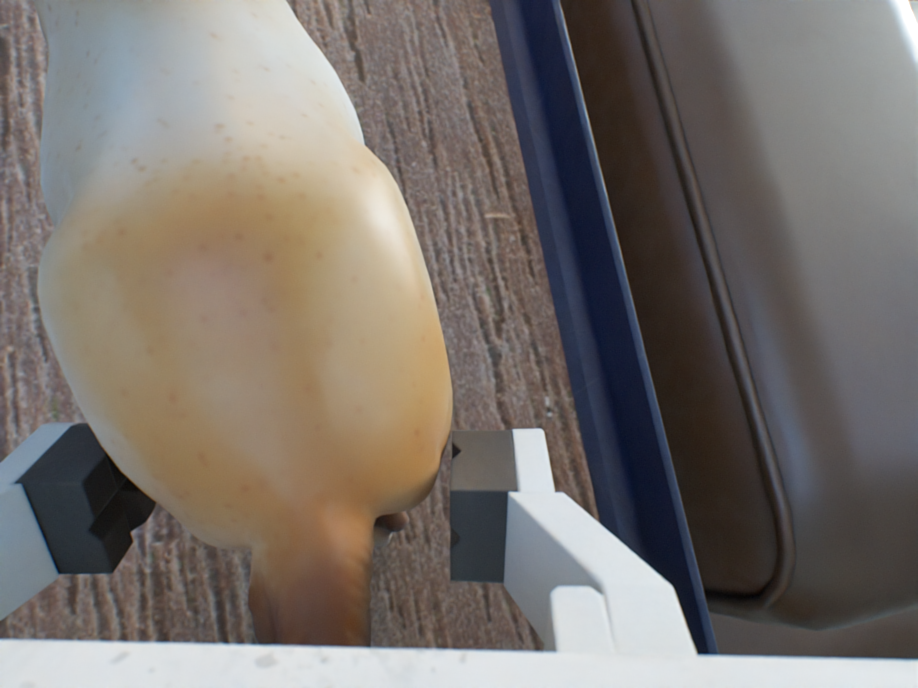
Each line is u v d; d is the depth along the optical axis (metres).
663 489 0.189
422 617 0.185
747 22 0.272
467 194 0.226
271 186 0.075
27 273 0.187
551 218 0.234
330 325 0.075
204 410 0.073
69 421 0.179
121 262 0.070
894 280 0.251
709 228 0.253
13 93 0.201
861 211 0.257
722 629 0.404
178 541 0.177
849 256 0.249
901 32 0.292
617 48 0.289
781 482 0.229
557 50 0.226
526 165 0.238
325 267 0.075
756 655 0.404
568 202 0.231
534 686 0.051
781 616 0.243
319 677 0.052
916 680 0.052
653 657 0.054
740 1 0.275
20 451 0.093
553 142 0.237
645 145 0.276
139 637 0.169
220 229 0.072
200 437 0.074
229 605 0.175
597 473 0.211
